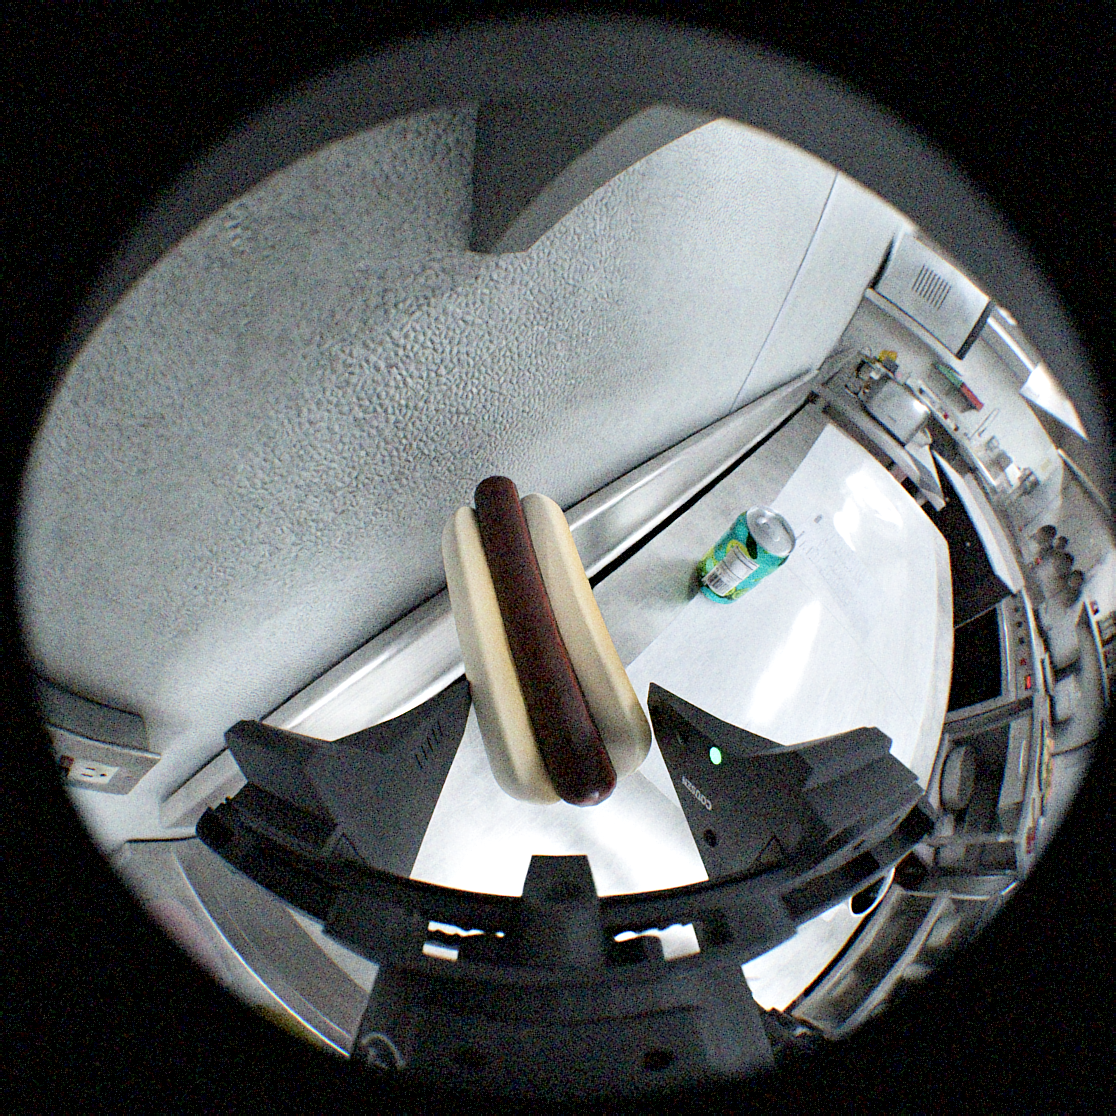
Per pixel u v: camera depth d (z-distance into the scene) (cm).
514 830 20.6
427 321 8.6
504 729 9.4
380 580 17.0
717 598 32.9
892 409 73.4
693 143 5.7
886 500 54.9
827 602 36.5
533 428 17.3
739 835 5.0
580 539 26.8
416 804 6.5
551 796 8.7
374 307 6.9
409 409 11.0
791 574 38.1
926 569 45.2
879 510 51.7
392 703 23.3
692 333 19.9
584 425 20.5
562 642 12.3
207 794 8.8
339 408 8.7
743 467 48.8
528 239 6.8
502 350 11.8
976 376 169.6
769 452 53.1
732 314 21.0
